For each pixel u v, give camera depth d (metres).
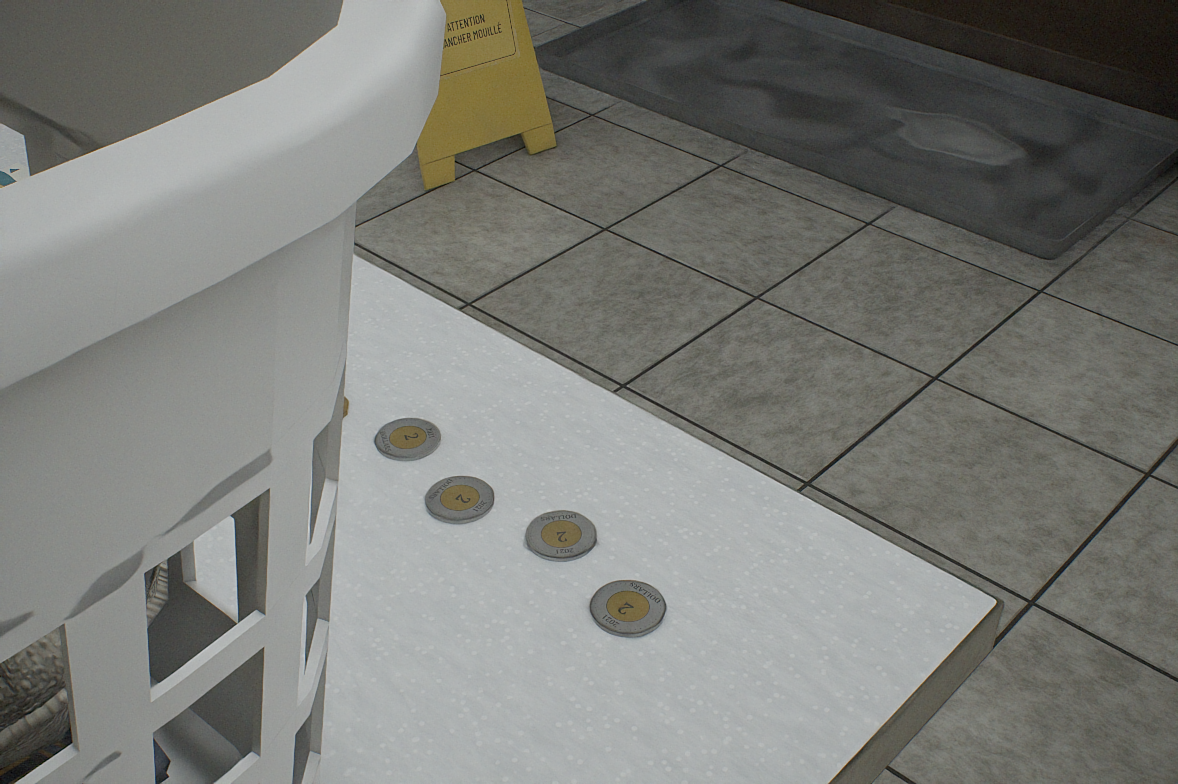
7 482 0.218
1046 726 1.469
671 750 0.450
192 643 0.446
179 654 0.453
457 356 0.633
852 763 0.448
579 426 0.590
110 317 0.199
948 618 0.498
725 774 0.442
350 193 0.231
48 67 0.379
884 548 0.528
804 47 2.972
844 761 0.447
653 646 0.487
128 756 0.279
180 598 0.445
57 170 0.199
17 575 0.229
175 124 0.212
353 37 0.240
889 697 0.468
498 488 0.557
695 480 0.561
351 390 0.611
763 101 2.747
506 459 0.572
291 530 0.292
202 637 0.442
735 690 0.470
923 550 1.691
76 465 0.227
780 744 0.452
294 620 0.312
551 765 0.445
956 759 1.433
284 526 0.288
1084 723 1.472
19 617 0.234
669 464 0.569
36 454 0.219
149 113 0.354
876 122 2.669
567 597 0.507
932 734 1.460
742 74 2.855
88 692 0.259
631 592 0.506
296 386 0.270
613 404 0.603
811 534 0.535
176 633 0.451
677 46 2.976
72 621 0.245
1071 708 1.489
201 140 0.207
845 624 0.496
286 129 0.214
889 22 2.937
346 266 0.284
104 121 0.370
